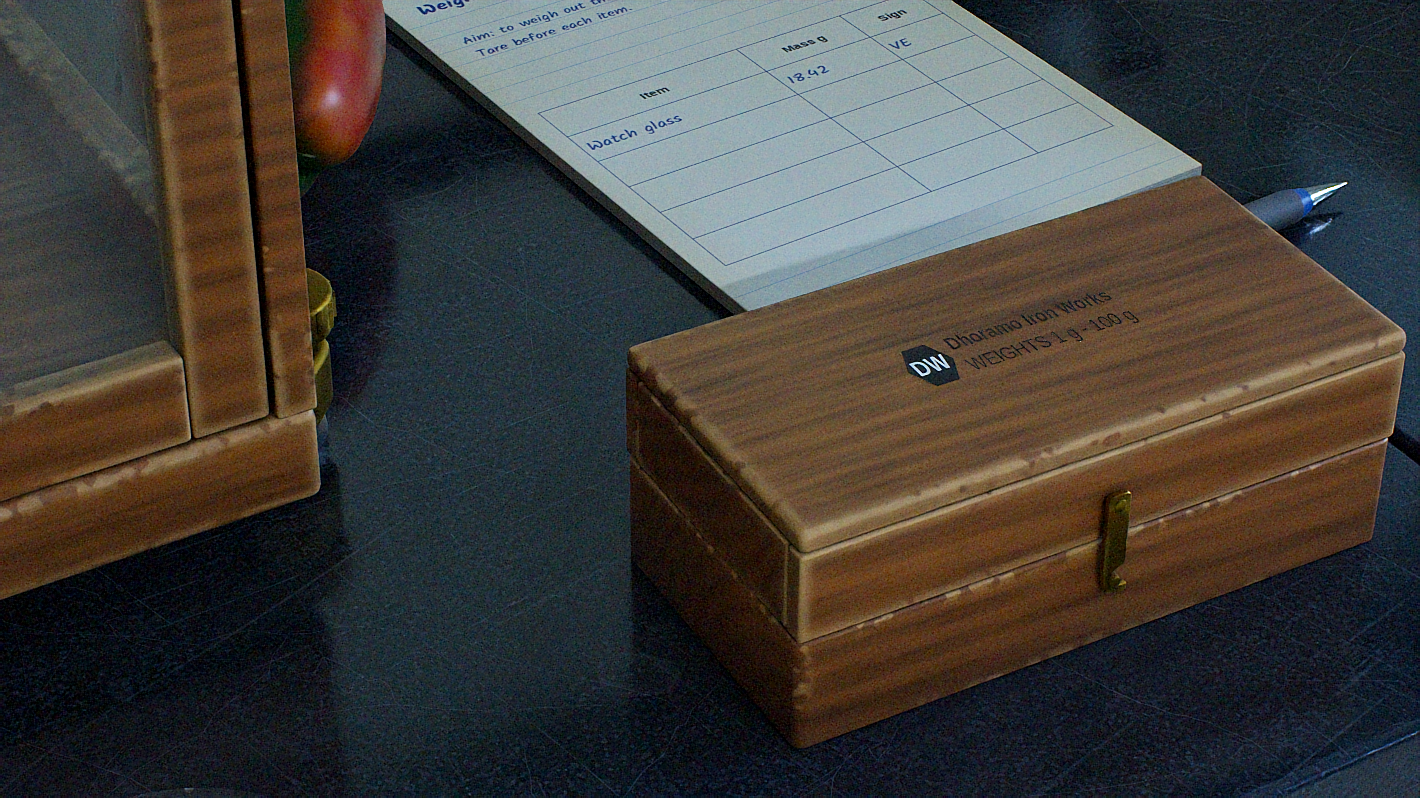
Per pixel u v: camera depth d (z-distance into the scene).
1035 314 0.726
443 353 0.818
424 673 0.715
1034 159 0.889
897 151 0.892
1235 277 0.740
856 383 0.704
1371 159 0.900
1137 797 0.683
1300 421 0.720
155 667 0.716
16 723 0.700
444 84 0.932
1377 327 0.723
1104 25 0.963
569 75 0.926
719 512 0.694
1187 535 0.721
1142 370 0.709
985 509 0.683
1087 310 0.728
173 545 0.752
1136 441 0.697
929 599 0.690
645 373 0.710
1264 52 0.950
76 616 0.731
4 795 0.682
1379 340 0.720
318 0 0.843
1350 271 0.852
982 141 0.897
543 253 0.858
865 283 0.737
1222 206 0.765
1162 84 0.934
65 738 0.697
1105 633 0.725
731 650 0.710
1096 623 0.721
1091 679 0.715
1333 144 0.907
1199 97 0.928
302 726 0.700
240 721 0.701
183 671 0.715
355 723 0.701
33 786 0.684
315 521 0.760
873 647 0.688
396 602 0.736
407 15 0.955
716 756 0.693
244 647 0.722
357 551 0.751
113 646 0.722
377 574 0.744
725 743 0.696
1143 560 0.718
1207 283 0.738
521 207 0.877
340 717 0.703
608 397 0.803
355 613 0.732
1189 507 0.717
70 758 0.691
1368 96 0.929
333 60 0.834
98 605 0.734
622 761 0.691
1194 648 0.724
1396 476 0.778
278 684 0.712
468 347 0.821
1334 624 0.731
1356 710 0.707
